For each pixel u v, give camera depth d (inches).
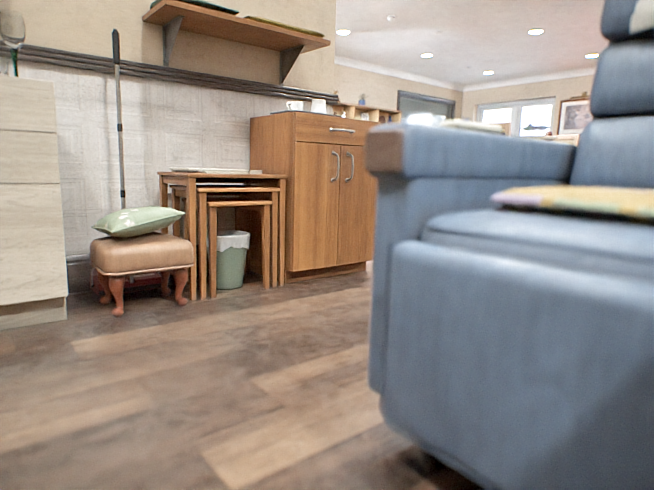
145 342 55.73
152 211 65.93
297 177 80.99
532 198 30.56
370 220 94.06
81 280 76.34
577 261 23.70
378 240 35.29
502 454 24.71
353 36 263.46
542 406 22.57
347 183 88.59
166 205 80.83
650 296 19.19
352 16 229.15
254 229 93.30
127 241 64.66
